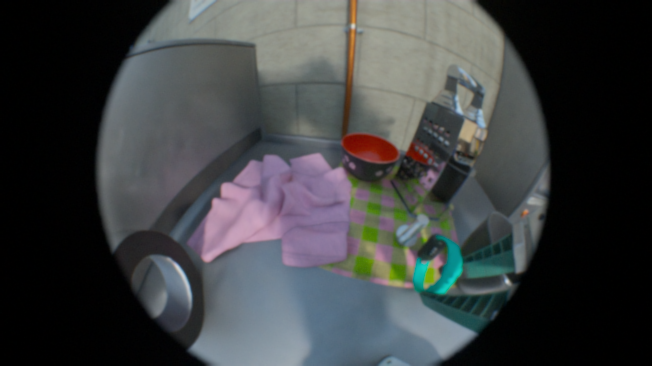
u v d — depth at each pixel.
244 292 0.095
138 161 0.065
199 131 0.167
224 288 0.091
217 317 0.059
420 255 0.121
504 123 0.172
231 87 0.209
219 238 0.133
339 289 0.110
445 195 0.143
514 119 0.122
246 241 0.147
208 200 0.193
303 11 0.231
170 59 0.066
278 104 0.458
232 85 0.209
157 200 0.097
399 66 0.291
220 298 0.080
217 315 0.061
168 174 0.118
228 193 0.202
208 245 0.125
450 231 0.149
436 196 0.149
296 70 0.369
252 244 0.146
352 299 0.099
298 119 0.481
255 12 0.229
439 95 0.118
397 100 0.358
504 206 0.166
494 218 0.080
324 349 0.053
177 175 0.135
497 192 0.210
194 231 0.140
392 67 0.299
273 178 0.177
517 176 0.126
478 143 0.091
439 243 0.107
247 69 0.231
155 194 0.094
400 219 0.180
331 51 0.312
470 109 0.119
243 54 0.200
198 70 0.123
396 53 0.268
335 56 0.320
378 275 0.119
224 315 0.064
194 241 0.125
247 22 0.255
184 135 0.139
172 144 0.120
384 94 0.359
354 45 0.263
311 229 0.162
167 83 0.081
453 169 0.121
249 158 0.305
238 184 0.225
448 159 0.118
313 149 0.342
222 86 0.186
